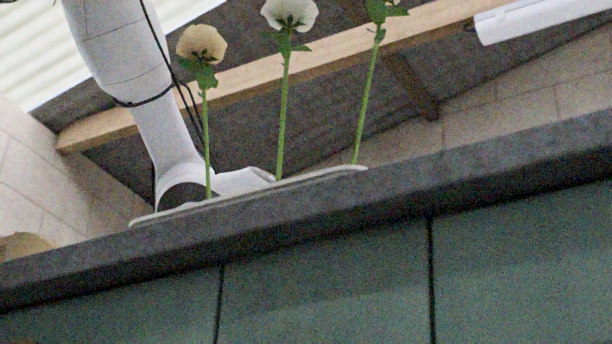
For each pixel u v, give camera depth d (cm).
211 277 83.9
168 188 121.0
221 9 358.8
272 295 79.3
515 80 404.5
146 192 439.9
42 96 381.9
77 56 367.5
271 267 80.9
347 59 331.3
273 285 79.8
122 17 113.1
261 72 348.6
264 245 81.7
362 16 359.9
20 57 363.0
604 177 69.6
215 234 81.3
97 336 87.5
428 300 71.4
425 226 74.9
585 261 66.4
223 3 355.5
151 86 119.8
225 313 81.0
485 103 406.6
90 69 116.9
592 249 66.6
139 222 93.0
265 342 77.3
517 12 297.7
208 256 84.0
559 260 67.5
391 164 75.2
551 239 68.6
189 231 83.1
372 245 76.6
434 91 412.9
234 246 82.1
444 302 70.6
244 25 366.0
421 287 72.2
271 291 79.6
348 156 431.8
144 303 86.5
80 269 88.1
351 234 78.2
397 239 75.6
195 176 122.7
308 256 79.4
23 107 385.2
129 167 425.1
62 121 394.5
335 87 401.5
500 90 406.0
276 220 78.5
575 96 384.9
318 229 78.7
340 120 419.8
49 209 380.0
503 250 70.2
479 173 70.5
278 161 97.7
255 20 364.7
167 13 355.8
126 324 86.4
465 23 312.1
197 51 112.4
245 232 79.9
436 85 411.0
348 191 76.1
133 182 434.1
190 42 112.2
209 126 411.0
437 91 414.9
